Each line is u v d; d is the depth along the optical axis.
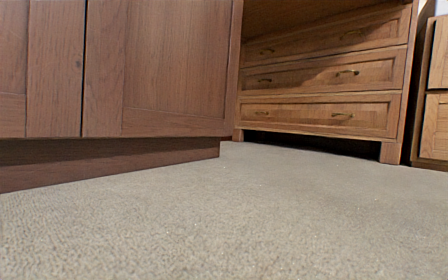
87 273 0.133
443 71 0.677
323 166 0.616
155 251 0.160
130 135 0.327
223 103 0.558
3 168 0.242
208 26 0.475
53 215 0.203
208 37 0.479
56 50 0.238
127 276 0.133
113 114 0.301
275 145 1.237
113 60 0.294
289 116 1.033
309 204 0.288
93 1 0.266
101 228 0.186
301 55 0.995
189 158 0.517
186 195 0.286
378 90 0.803
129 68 0.323
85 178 0.318
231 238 0.187
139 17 0.329
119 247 0.161
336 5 0.831
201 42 0.460
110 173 0.350
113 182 0.317
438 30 0.680
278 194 0.322
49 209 0.215
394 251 0.186
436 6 0.709
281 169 0.521
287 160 0.679
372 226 0.234
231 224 0.213
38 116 0.230
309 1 0.818
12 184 0.249
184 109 0.434
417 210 0.298
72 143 0.299
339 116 0.885
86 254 0.150
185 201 0.264
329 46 0.919
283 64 1.060
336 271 0.153
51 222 0.190
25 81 0.224
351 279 0.146
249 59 1.201
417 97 0.730
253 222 0.221
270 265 0.154
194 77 0.451
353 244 0.193
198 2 0.440
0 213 0.199
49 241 0.162
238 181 0.378
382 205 0.308
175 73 0.404
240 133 1.242
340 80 0.886
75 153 0.303
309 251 0.176
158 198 0.267
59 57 0.241
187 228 0.198
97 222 0.196
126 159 0.373
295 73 1.018
